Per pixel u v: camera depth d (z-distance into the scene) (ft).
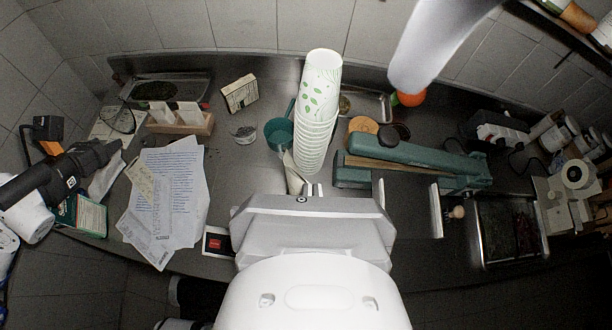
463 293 4.013
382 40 1.894
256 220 0.434
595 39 0.883
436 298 3.967
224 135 2.003
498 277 1.556
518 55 1.680
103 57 2.029
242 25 1.836
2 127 1.254
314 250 0.327
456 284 1.531
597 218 1.856
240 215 0.466
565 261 1.620
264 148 1.977
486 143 2.283
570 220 1.531
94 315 2.484
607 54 0.846
